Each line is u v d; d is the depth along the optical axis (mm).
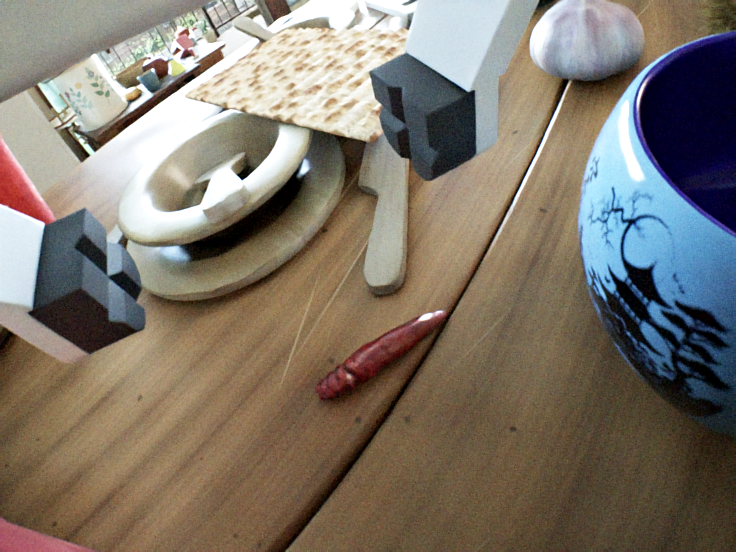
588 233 88
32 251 55
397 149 78
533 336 109
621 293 72
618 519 61
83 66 1278
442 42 66
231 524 90
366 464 96
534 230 141
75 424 134
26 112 901
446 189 177
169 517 95
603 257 79
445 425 98
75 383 153
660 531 55
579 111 183
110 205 285
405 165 191
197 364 145
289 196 195
